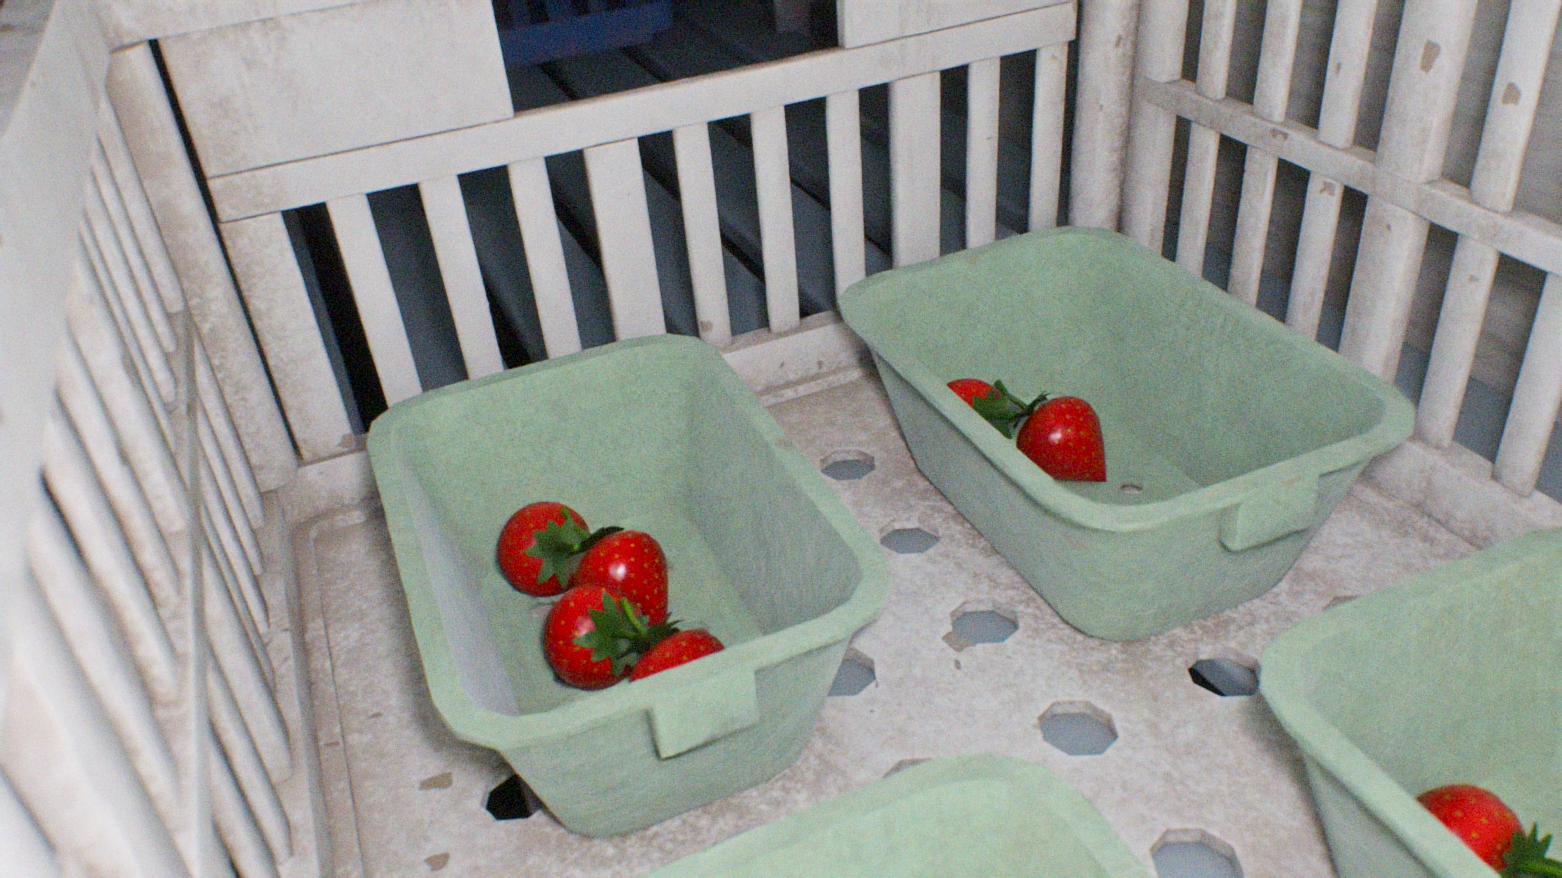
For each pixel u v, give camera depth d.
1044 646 0.301
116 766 0.138
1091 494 0.343
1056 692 0.289
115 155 0.279
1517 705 0.246
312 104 0.316
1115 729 0.279
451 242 0.349
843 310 0.341
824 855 0.195
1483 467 0.314
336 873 0.260
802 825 0.195
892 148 0.391
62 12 0.234
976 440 0.283
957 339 0.369
